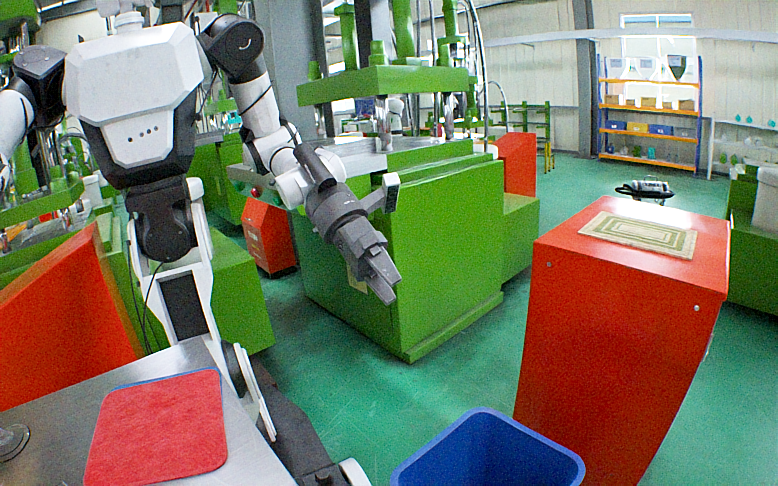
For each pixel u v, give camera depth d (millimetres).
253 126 788
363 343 1850
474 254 1836
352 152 1519
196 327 743
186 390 420
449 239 1678
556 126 7153
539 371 770
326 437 1279
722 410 996
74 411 366
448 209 1628
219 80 10532
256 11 2345
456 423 722
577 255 630
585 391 679
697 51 4365
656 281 515
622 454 624
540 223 3261
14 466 255
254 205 2663
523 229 2186
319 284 2100
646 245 608
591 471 700
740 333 1362
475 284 1904
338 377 1614
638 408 581
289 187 620
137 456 309
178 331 725
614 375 616
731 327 1428
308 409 1428
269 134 813
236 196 3636
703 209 3208
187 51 561
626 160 5617
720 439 883
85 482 261
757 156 4082
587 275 623
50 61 459
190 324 736
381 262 543
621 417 616
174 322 720
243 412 392
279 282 2606
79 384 420
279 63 2483
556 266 672
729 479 725
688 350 484
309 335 1952
